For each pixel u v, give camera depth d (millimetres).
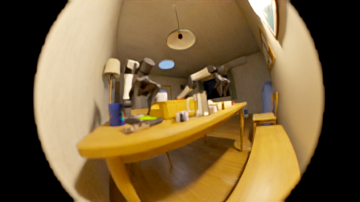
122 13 829
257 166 210
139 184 509
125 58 2346
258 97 2422
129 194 126
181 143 300
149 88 361
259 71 2296
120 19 943
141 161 948
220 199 288
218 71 655
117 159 153
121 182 131
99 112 752
